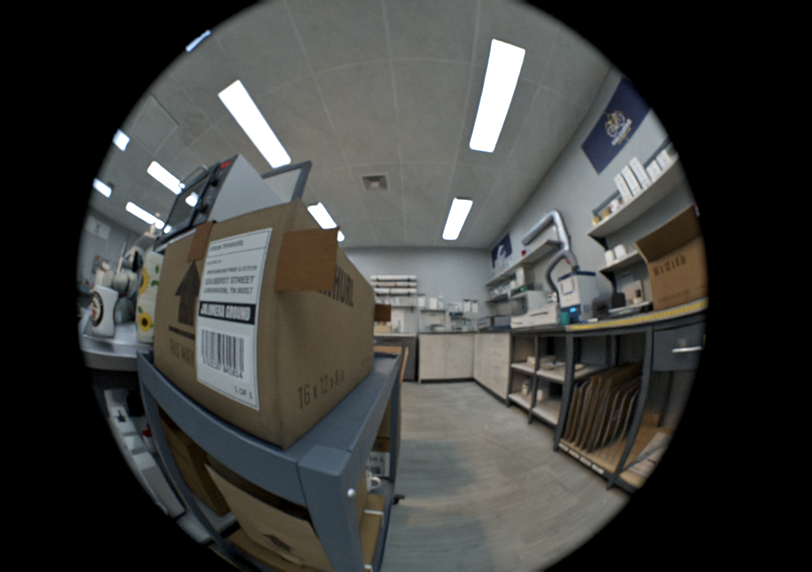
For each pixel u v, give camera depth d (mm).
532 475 584
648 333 286
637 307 390
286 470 81
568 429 693
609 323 549
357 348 357
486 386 2498
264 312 131
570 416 714
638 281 610
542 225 1889
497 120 1146
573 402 733
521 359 1847
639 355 544
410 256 4217
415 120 1364
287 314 143
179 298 148
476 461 903
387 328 3814
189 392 123
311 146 1623
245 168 463
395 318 3973
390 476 634
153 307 205
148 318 187
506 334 1984
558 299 1281
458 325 3842
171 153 876
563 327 1013
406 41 573
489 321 2929
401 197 2604
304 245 138
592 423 520
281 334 134
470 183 2180
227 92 618
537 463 674
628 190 481
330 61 714
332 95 1056
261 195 581
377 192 2501
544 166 1561
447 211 2877
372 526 297
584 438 511
